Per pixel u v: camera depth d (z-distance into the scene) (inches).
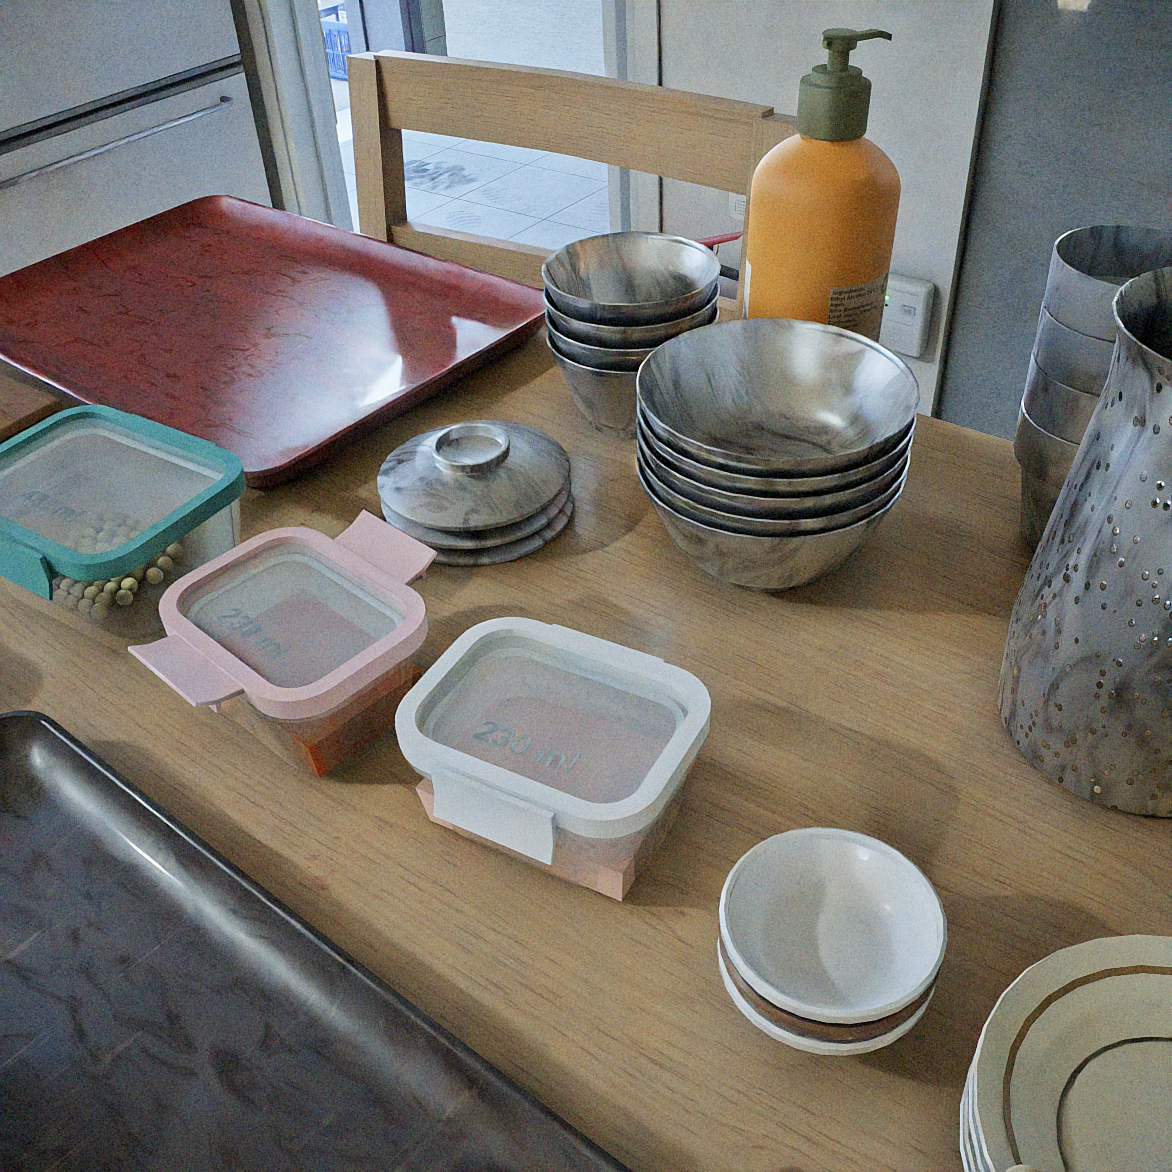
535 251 38.12
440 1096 15.01
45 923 17.58
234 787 19.98
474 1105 14.82
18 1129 15.00
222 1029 16.07
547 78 34.59
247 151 94.70
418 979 16.89
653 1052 15.84
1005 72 59.93
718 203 74.14
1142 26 54.82
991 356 69.26
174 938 17.29
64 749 19.75
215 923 17.34
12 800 19.58
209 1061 15.70
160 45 84.98
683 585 23.72
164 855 18.24
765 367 24.24
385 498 24.75
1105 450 16.42
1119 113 57.61
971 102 61.02
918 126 63.50
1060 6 56.57
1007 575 23.49
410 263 35.50
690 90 70.90
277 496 26.96
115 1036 16.04
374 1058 15.54
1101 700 17.53
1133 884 17.55
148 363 31.97
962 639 22.06
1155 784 17.94
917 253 67.67
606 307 25.15
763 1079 15.45
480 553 24.55
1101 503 16.59
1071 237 21.40
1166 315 17.12
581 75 34.28
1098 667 17.36
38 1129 15.00
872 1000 14.90
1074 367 20.80
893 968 15.32
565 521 25.44
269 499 26.88
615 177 82.05
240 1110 15.13
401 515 24.33
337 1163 14.53
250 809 19.58
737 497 20.62
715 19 67.32
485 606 23.49
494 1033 16.17
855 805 19.05
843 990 15.14
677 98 32.14
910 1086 15.26
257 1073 15.54
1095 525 16.77
